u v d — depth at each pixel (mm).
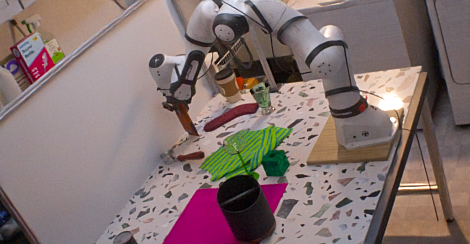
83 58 2083
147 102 2370
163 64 2103
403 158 1813
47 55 2393
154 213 2073
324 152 1958
